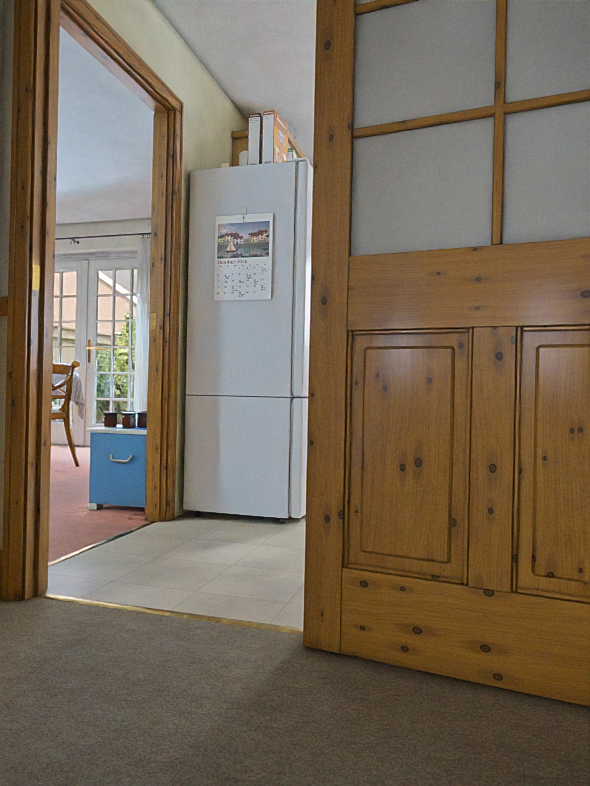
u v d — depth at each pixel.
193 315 2.971
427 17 1.378
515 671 1.270
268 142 2.933
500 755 1.057
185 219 3.011
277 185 2.854
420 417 1.363
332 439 1.445
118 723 1.133
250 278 2.879
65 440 6.468
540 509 1.257
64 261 6.488
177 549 2.372
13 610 1.692
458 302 1.326
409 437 1.373
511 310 1.280
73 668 1.351
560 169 1.260
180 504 3.020
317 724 1.144
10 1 1.804
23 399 1.764
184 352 3.030
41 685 1.271
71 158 4.506
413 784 0.974
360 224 1.440
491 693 1.277
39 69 1.787
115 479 3.068
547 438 1.253
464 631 1.314
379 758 1.041
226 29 2.854
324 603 1.449
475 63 1.333
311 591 1.464
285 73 3.238
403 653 1.369
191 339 2.973
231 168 2.920
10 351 1.771
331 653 1.456
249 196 2.893
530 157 1.284
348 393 1.434
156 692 1.252
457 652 1.320
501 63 1.299
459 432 1.335
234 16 2.754
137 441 3.034
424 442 1.359
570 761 1.044
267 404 2.860
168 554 2.298
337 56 1.449
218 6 2.685
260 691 1.265
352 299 1.428
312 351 1.469
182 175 2.969
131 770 0.994
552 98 1.257
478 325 1.308
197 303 2.966
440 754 1.057
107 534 2.591
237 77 3.290
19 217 1.770
